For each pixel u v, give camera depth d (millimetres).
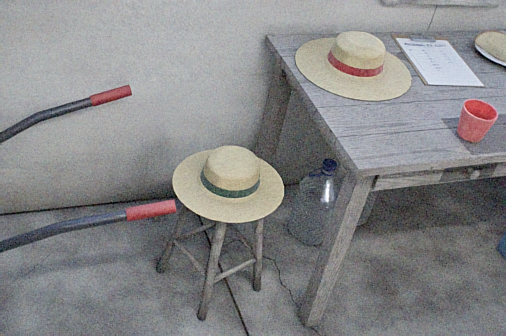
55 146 2517
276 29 2528
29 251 2513
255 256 2456
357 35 2364
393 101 2291
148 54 2411
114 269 2520
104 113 2501
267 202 2246
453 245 2948
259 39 2530
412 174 2125
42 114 2299
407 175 2120
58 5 2191
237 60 2555
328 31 2614
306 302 2438
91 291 2427
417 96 2343
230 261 2651
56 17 2213
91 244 2591
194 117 2651
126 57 2389
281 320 2479
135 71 2436
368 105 2245
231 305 2490
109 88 2443
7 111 2362
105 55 2357
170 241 2446
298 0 2483
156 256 2603
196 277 2560
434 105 2318
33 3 2159
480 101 2201
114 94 2371
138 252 2602
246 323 2441
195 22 2396
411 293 2692
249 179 2199
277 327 2452
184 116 2632
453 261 2872
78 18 2241
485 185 3315
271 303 2530
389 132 2149
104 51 2346
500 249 2953
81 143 2548
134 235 2664
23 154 2492
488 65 2608
